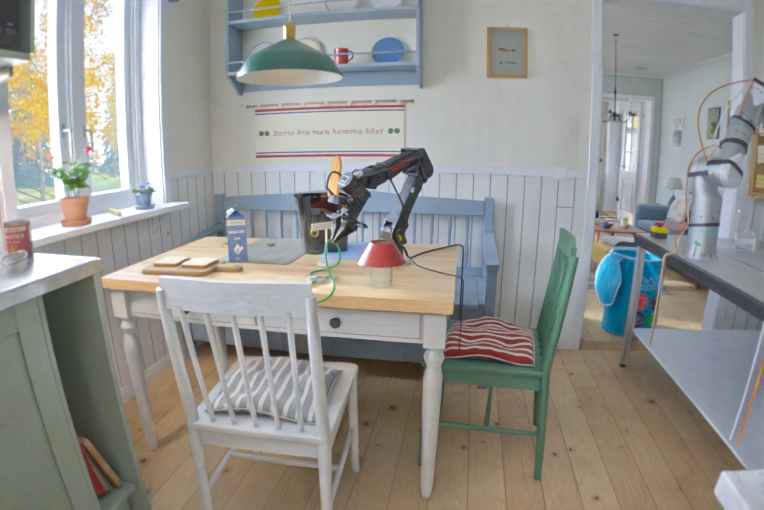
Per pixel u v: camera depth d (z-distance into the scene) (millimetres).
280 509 1404
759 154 2137
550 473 1563
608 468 1558
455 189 2535
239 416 1187
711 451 1573
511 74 2310
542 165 2415
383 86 2465
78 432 1271
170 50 2198
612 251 2819
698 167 1607
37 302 934
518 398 2108
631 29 3837
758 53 2013
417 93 2443
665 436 1714
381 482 1554
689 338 2158
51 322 1175
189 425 1147
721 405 1517
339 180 1439
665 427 1777
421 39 2288
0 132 1271
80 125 1786
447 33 2332
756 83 1456
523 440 1778
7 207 1333
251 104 2622
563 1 2173
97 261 1088
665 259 1729
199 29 2437
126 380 2023
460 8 2285
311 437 1109
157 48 2093
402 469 1626
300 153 2636
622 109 7817
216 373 2339
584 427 1838
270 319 1403
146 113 2189
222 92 2635
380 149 2549
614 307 2796
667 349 2046
